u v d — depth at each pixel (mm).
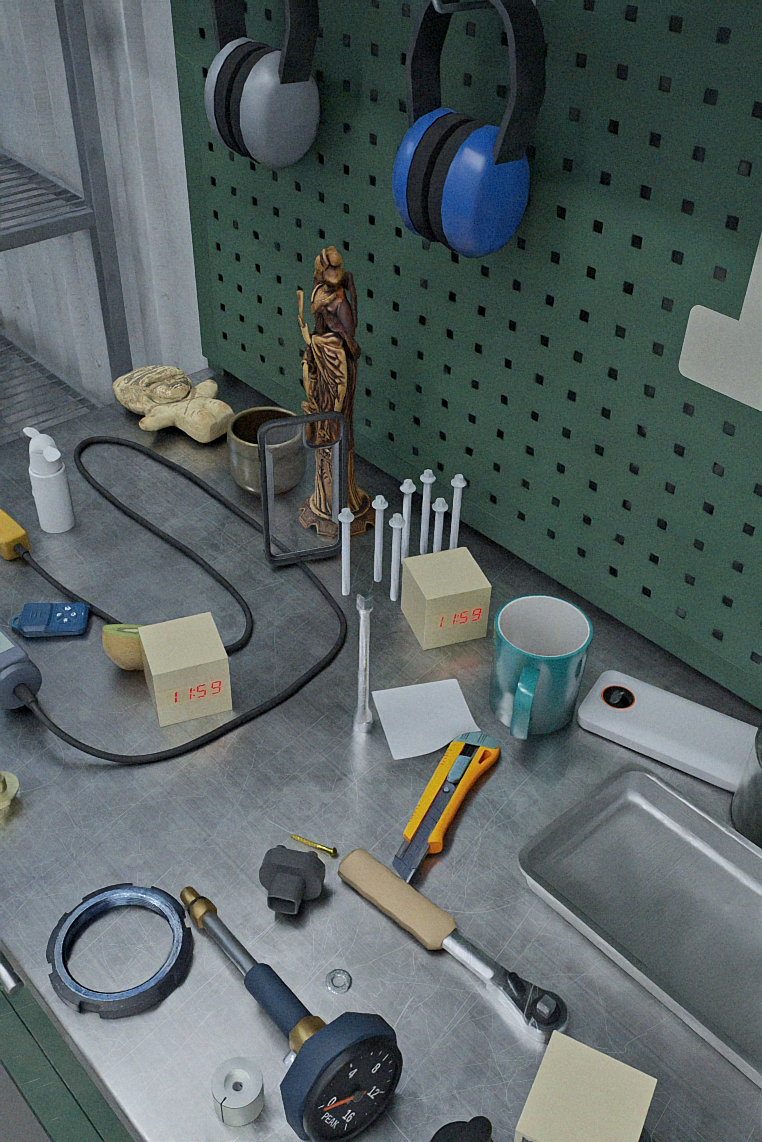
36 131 1582
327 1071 650
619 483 974
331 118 1060
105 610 1072
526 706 886
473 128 849
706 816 857
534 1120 642
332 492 1101
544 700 927
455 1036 746
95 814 882
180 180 1381
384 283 1101
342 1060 652
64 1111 1415
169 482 1242
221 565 1129
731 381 843
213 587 1102
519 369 1008
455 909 821
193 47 1176
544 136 881
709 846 861
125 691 988
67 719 960
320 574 1122
